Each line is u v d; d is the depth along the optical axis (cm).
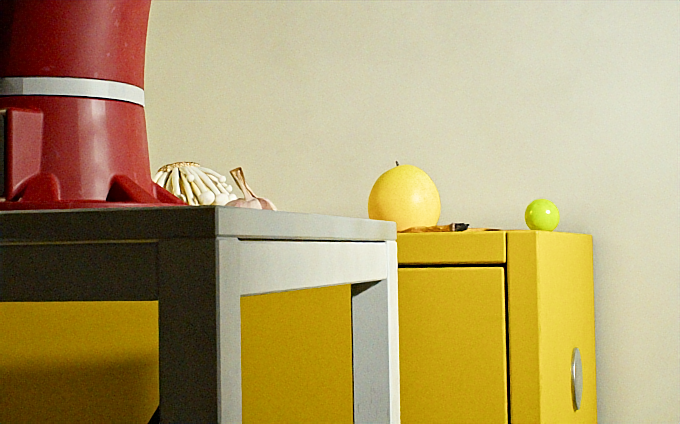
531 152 148.0
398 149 153.1
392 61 153.8
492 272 102.8
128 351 113.1
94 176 78.3
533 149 147.9
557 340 111.3
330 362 107.0
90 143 78.5
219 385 58.2
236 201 117.5
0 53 77.6
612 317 144.3
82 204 74.4
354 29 155.5
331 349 107.0
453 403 103.4
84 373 114.4
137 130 82.3
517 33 149.0
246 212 62.5
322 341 107.2
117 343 113.4
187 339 58.6
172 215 59.0
